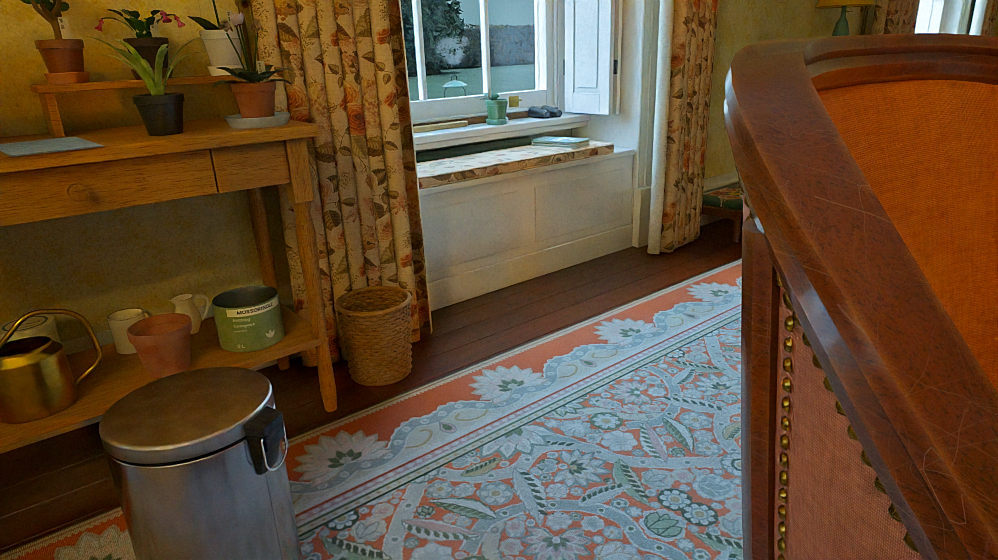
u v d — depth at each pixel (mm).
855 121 539
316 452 1559
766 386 359
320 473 1481
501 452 1533
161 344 1449
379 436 1615
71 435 1678
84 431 1694
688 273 2676
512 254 2589
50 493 1455
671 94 2697
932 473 244
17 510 1403
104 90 1580
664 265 2782
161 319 1550
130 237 1697
